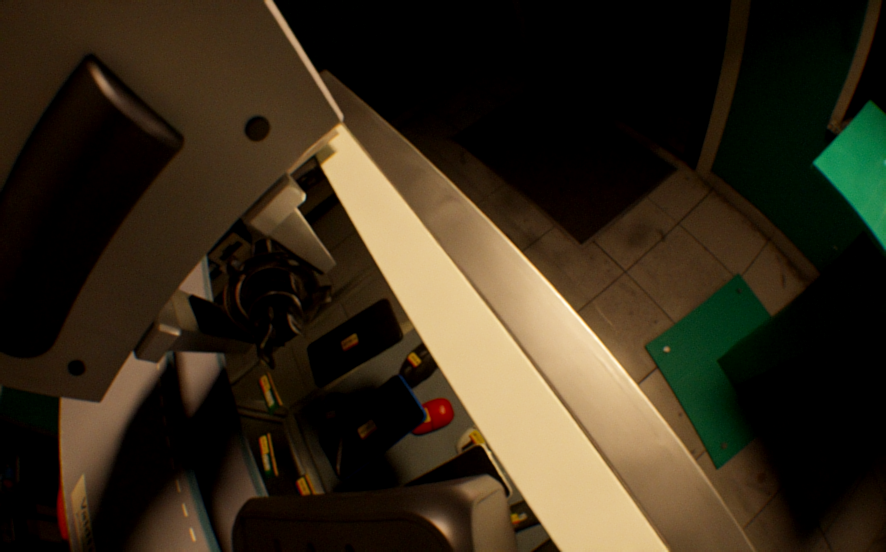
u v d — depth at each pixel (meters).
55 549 1.551
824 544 0.371
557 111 1.447
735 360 0.699
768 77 0.528
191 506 0.090
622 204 1.137
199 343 0.111
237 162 0.070
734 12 0.483
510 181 1.354
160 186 0.059
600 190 1.193
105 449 0.126
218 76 0.052
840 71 0.298
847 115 0.375
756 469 0.622
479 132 1.547
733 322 0.820
